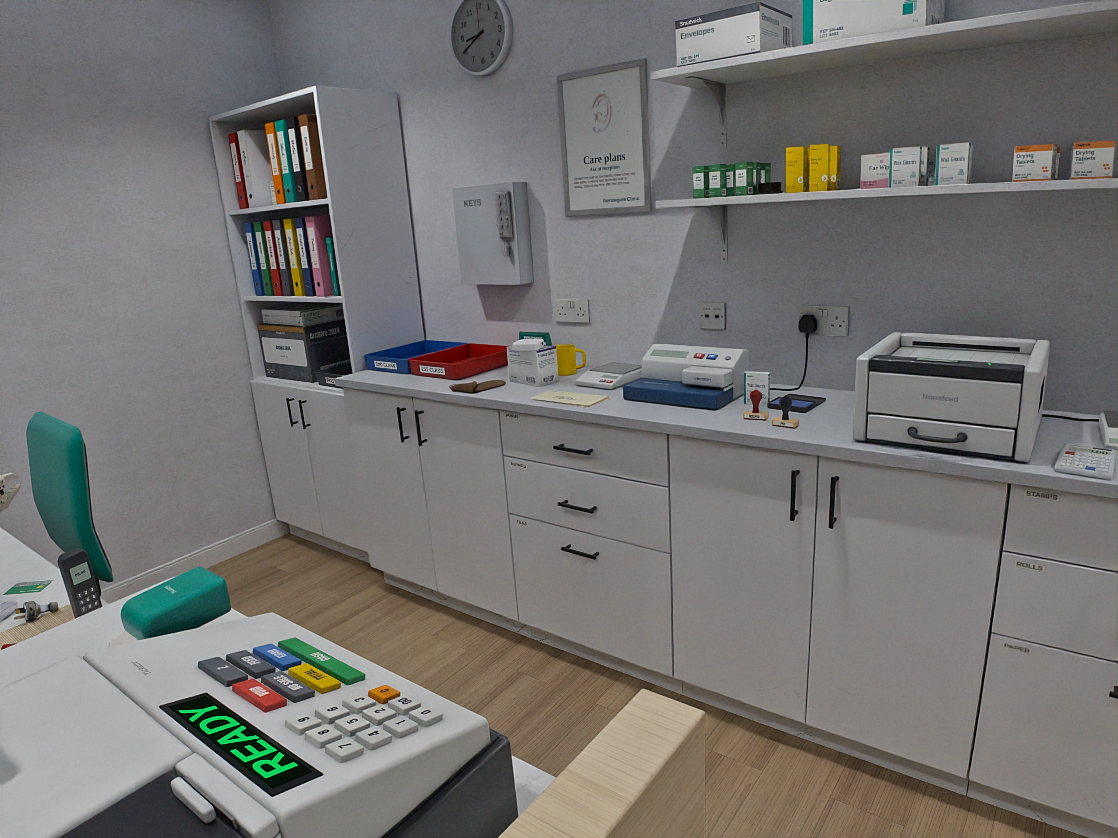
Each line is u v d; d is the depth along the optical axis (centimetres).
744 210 212.8
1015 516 145.2
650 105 221.5
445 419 242.5
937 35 151.7
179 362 305.0
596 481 210.2
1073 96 158.3
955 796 173.4
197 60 294.1
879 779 181.2
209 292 311.8
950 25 148.1
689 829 57.8
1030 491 142.2
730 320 224.9
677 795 54.8
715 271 223.5
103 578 190.0
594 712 215.1
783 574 181.5
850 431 171.7
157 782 49.9
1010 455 144.5
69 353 269.8
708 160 215.2
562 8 230.2
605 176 236.8
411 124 283.1
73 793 47.9
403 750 55.4
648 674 226.3
